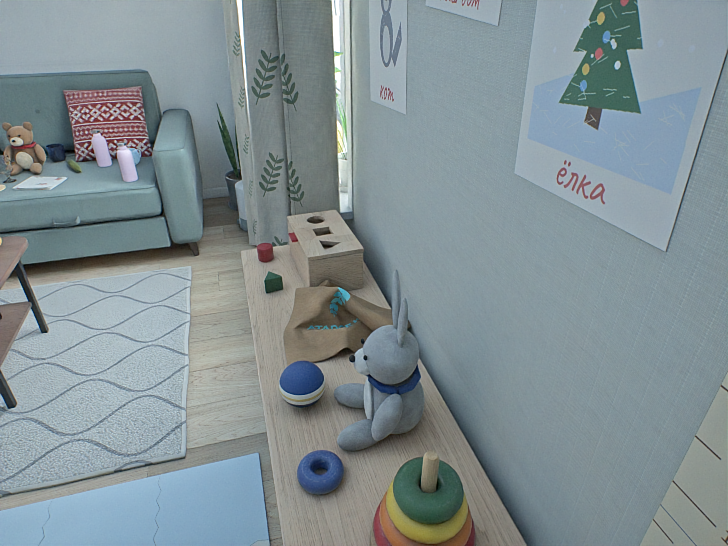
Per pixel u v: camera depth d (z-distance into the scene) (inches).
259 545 52.44
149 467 61.20
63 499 57.00
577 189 17.58
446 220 29.01
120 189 94.33
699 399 13.96
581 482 19.89
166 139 97.29
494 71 21.78
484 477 26.27
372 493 25.44
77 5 106.91
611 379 17.34
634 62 14.42
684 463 14.43
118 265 103.97
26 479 59.19
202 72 120.14
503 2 20.39
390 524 21.38
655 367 15.34
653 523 15.97
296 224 44.06
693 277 13.59
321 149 45.24
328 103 43.55
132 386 72.91
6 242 74.89
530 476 23.77
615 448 17.65
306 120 43.52
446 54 26.00
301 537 23.44
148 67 116.43
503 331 24.31
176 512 55.65
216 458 62.37
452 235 28.50
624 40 14.66
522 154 20.54
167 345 80.75
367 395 27.79
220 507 56.18
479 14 22.22
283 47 39.94
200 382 74.06
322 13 39.88
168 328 84.65
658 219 14.39
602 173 16.29
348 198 52.11
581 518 20.24
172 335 83.00
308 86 42.16
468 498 25.21
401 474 21.34
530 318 21.80
